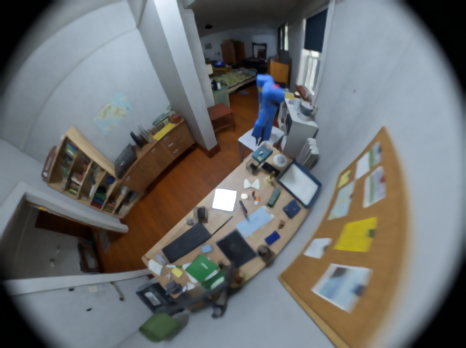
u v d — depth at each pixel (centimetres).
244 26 137.6
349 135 51.9
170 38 28.7
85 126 45.3
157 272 58.3
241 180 88.8
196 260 64.3
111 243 134.6
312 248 34.0
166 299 46.5
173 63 56.0
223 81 225.7
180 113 144.9
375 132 16.5
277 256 62.8
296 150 158.7
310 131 117.7
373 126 17.9
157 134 135.6
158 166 158.4
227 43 250.8
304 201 74.3
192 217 80.8
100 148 86.3
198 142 186.8
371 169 18.1
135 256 126.8
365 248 7.5
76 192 49.6
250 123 219.6
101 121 67.1
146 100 109.3
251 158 96.0
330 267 15.5
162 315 17.4
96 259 85.6
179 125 142.5
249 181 87.7
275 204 78.0
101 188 105.9
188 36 58.7
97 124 63.3
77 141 35.5
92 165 77.1
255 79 275.4
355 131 42.7
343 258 13.3
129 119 107.0
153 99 117.0
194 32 55.6
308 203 73.6
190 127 159.5
